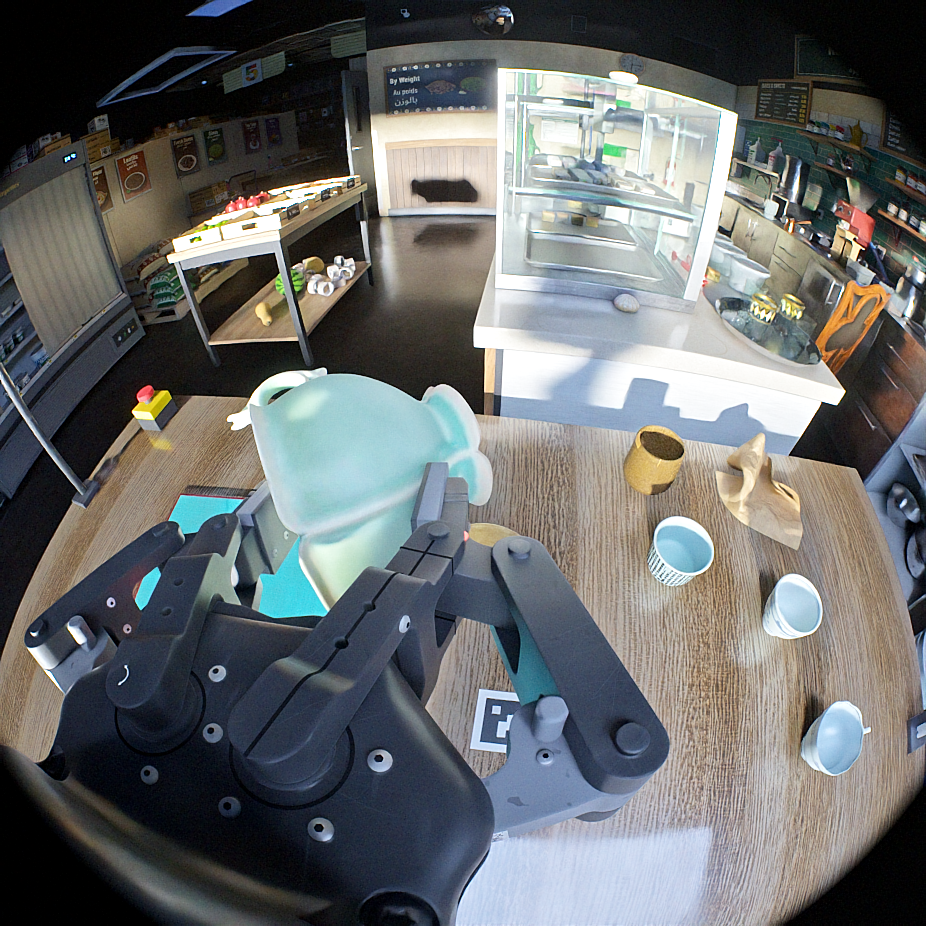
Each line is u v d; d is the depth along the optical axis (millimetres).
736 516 514
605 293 692
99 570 71
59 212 1331
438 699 378
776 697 338
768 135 2198
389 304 2620
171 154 2692
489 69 2925
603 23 2214
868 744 249
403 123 3540
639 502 544
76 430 1888
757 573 456
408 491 128
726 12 1527
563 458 601
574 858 254
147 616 56
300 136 7453
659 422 706
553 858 256
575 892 225
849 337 1098
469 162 3879
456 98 3252
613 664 57
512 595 74
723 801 268
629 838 261
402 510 127
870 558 443
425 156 3861
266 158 4406
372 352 2203
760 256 2202
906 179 825
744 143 2674
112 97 2191
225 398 722
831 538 479
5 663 290
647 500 546
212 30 2641
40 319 1513
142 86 3059
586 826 277
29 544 1268
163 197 2885
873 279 1300
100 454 1719
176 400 730
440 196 4256
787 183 1897
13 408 1402
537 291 716
